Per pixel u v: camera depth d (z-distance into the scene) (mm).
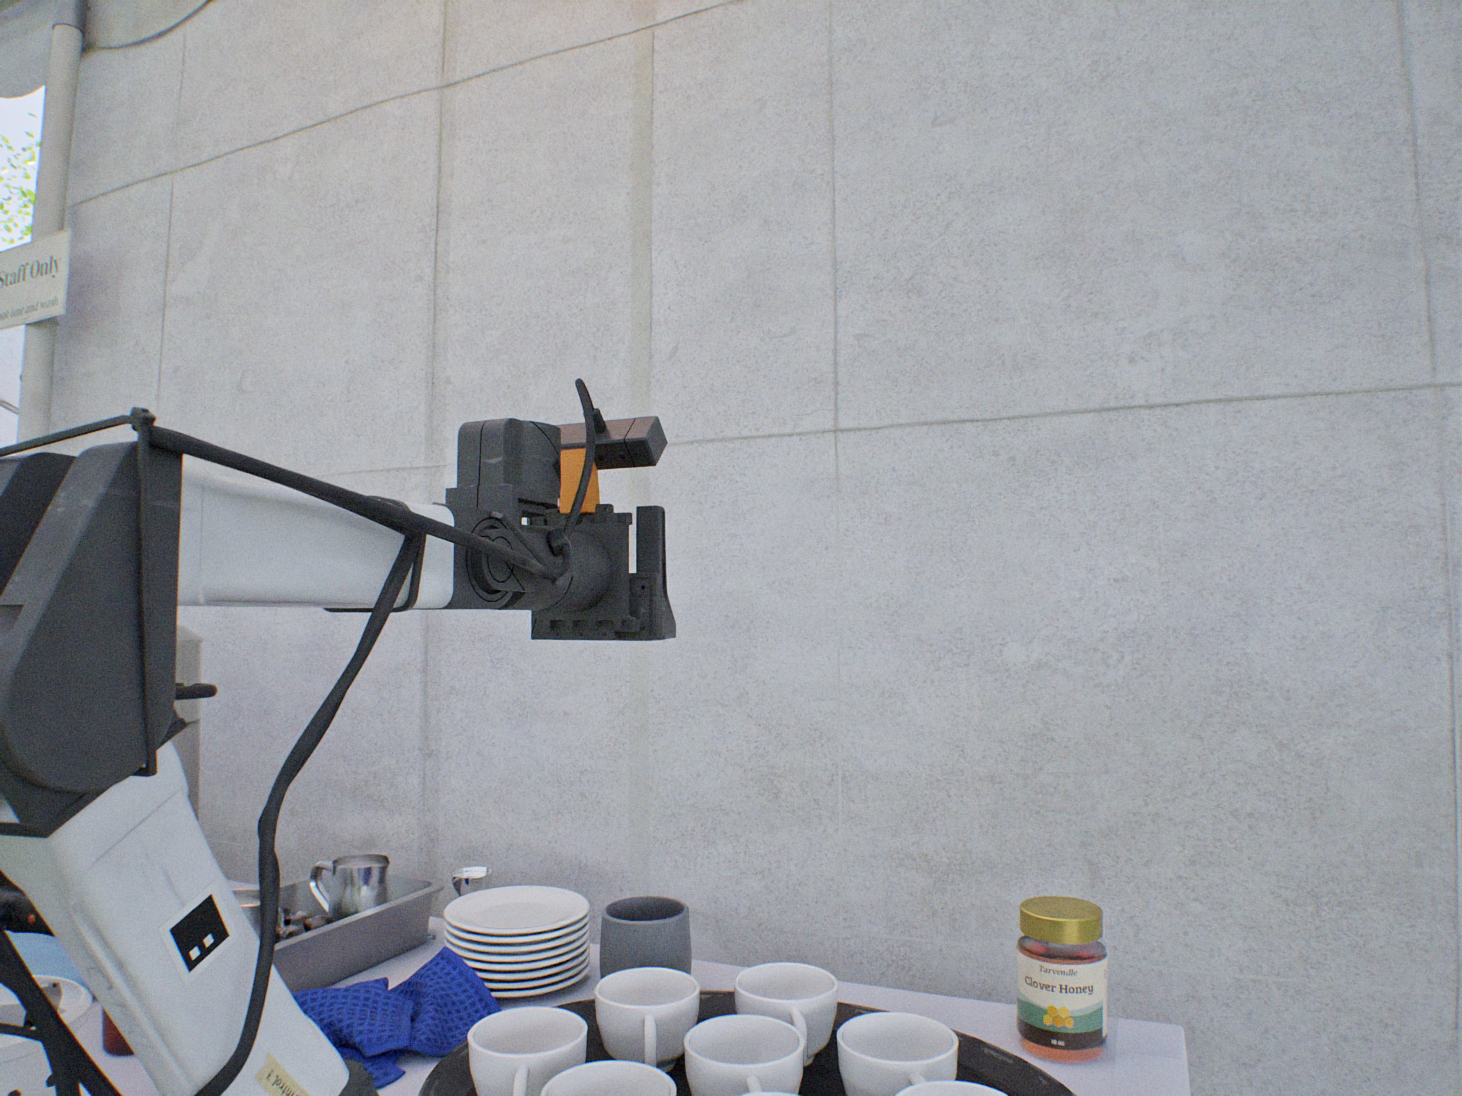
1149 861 959
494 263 1344
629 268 1254
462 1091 711
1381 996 864
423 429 1379
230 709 1502
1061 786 1002
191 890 365
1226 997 919
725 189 1200
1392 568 888
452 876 1038
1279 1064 896
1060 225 1039
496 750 1289
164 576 337
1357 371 912
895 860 1065
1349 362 915
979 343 1067
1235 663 938
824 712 1107
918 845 1057
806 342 1147
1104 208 1019
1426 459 884
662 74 1251
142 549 324
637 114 1263
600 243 1277
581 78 1308
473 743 1305
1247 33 967
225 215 1587
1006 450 1048
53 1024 357
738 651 1155
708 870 1152
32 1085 506
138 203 1682
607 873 1209
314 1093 407
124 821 332
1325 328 925
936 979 1040
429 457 1371
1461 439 873
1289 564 925
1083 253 1025
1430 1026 846
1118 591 989
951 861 1043
